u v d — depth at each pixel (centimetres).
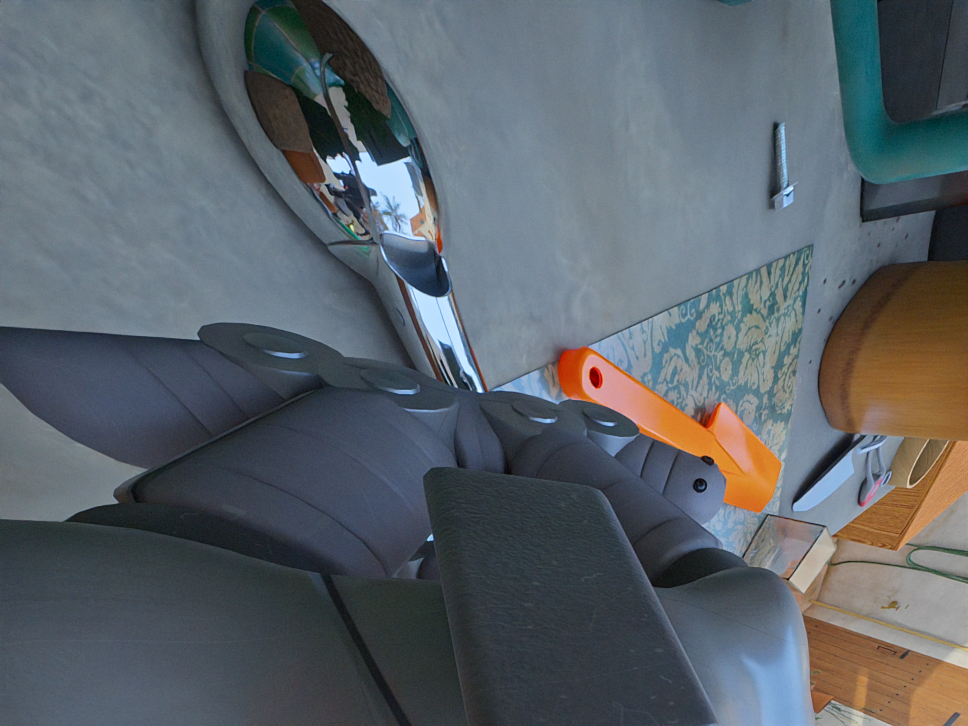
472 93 11.5
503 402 6.7
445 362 13.4
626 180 15.1
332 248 11.2
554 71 12.2
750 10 14.2
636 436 7.9
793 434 33.4
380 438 5.3
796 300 24.1
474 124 11.9
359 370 5.9
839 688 272.0
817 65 16.7
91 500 11.9
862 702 262.3
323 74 8.7
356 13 9.6
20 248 9.0
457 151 12.0
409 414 5.8
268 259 11.1
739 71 15.1
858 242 24.3
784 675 5.5
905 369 26.7
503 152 12.6
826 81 17.3
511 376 17.0
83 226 9.2
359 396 5.4
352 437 5.0
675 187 16.3
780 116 17.0
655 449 8.0
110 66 8.3
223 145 9.7
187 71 8.9
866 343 27.0
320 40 8.5
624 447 7.9
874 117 14.4
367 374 5.8
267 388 5.6
